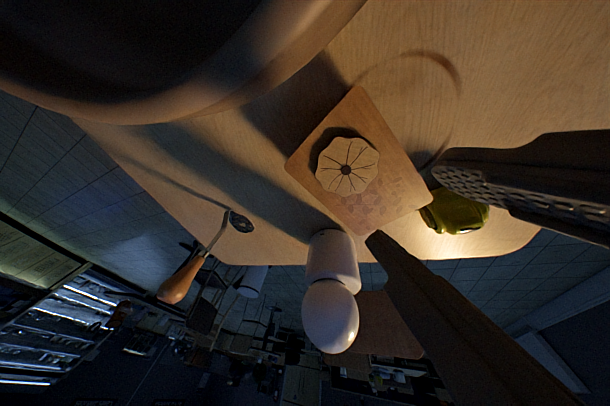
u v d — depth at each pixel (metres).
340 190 0.155
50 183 1.614
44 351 2.899
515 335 1.993
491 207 0.184
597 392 1.280
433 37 0.106
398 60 0.118
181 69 0.076
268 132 0.171
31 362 2.914
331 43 0.118
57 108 0.053
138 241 2.202
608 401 1.219
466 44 0.106
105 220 1.956
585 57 0.099
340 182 0.149
